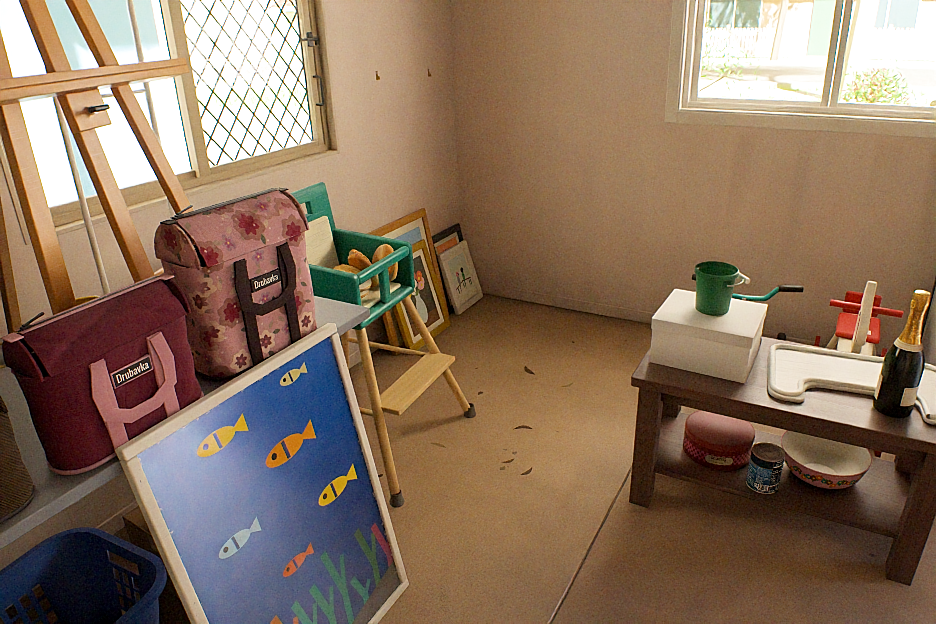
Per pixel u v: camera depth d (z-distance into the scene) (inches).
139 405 42.15
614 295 123.46
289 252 52.33
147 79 51.91
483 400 99.38
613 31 105.69
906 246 95.99
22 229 60.41
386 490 80.83
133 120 52.65
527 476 82.41
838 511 66.36
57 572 59.63
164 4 71.49
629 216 116.20
